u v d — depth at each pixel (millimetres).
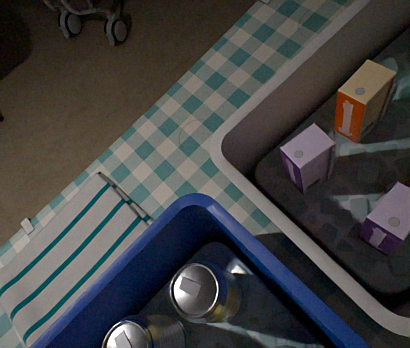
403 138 506
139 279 499
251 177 593
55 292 635
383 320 355
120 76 1797
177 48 1747
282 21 696
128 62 1813
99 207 669
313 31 668
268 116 511
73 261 646
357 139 503
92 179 697
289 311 474
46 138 1799
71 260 648
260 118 502
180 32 1775
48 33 2062
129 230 632
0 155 1847
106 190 675
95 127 1732
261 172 550
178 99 709
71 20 1917
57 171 1706
